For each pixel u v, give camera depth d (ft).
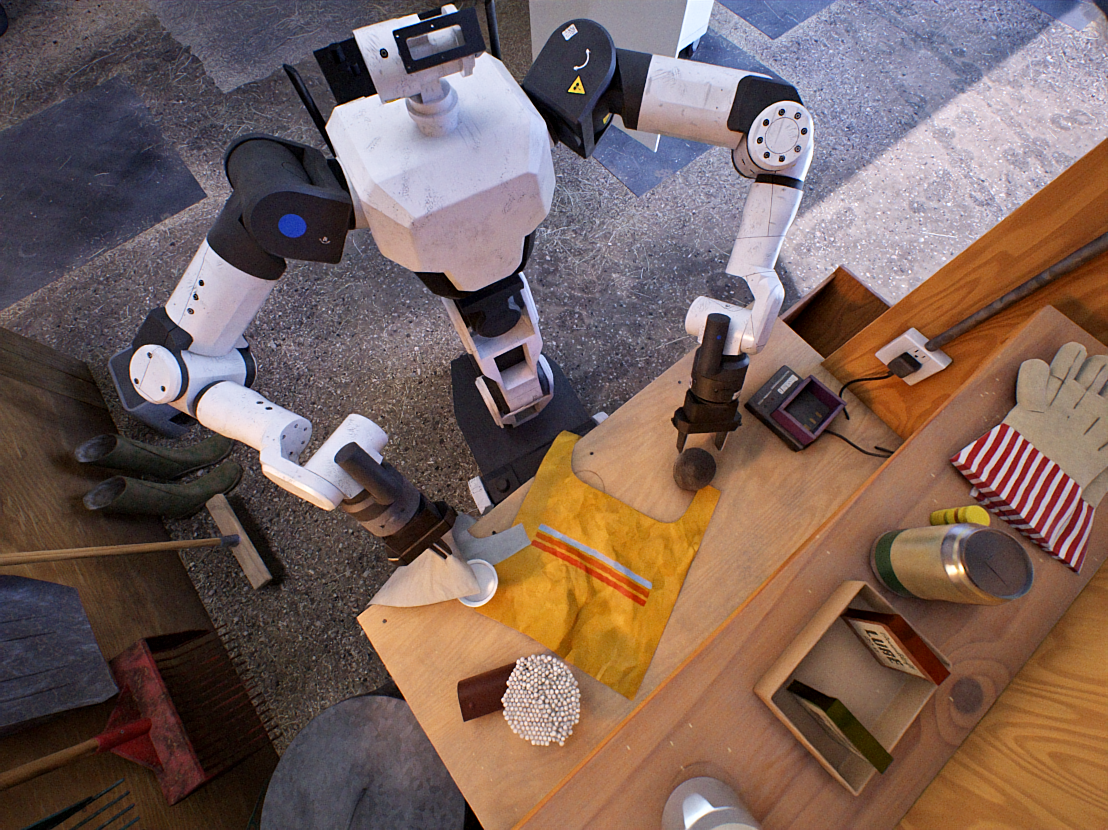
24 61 8.818
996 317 2.213
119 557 4.852
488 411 5.679
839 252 7.093
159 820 3.528
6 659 3.108
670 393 3.316
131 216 7.471
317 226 1.842
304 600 5.490
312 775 3.226
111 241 7.305
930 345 2.507
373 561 5.632
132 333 6.741
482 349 3.392
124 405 5.576
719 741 1.393
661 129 2.065
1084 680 1.277
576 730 2.624
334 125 1.883
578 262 7.076
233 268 1.845
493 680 2.581
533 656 2.472
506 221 2.115
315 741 3.343
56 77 8.648
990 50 8.619
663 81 1.928
